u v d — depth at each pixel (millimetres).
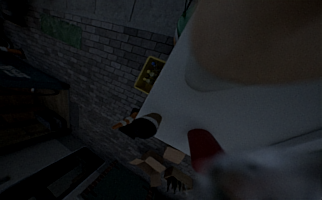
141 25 787
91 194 1296
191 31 51
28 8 1291
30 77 1331
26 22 1431
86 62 1224
